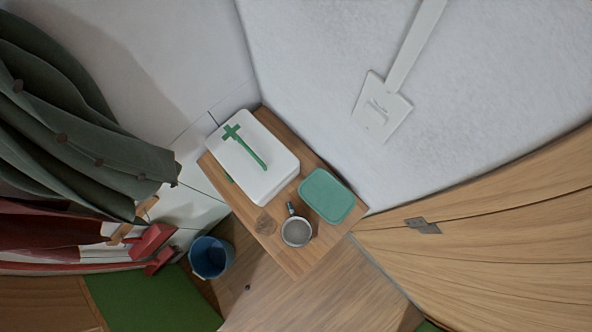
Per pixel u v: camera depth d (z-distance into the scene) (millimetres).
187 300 1092
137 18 241
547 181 115
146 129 450
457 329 750
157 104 427
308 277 1327
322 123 500
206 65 455
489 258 279
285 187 662
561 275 125
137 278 849
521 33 78
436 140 248
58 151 169
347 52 265
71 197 209
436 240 421
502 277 265
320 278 1324
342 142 488
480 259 307
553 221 128
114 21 210
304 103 496
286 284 1315
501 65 113
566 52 51
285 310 1263
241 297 1288
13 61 67
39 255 210
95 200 261
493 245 254
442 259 452
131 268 856
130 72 312
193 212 1000
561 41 50
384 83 244
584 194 79
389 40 198
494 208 205
